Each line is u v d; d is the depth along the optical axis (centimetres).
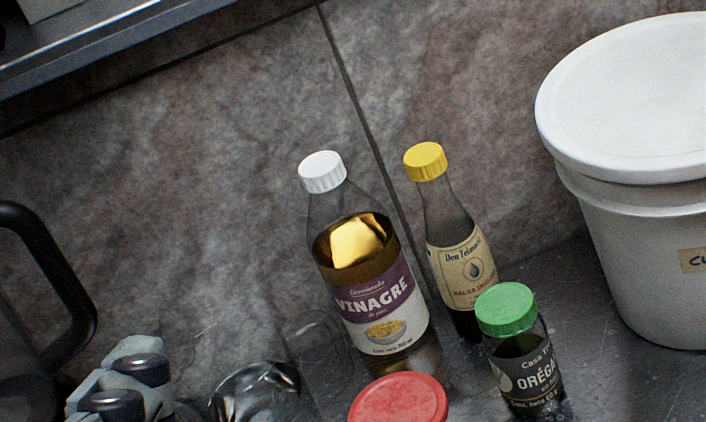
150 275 90.5
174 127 83.1
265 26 80.2
